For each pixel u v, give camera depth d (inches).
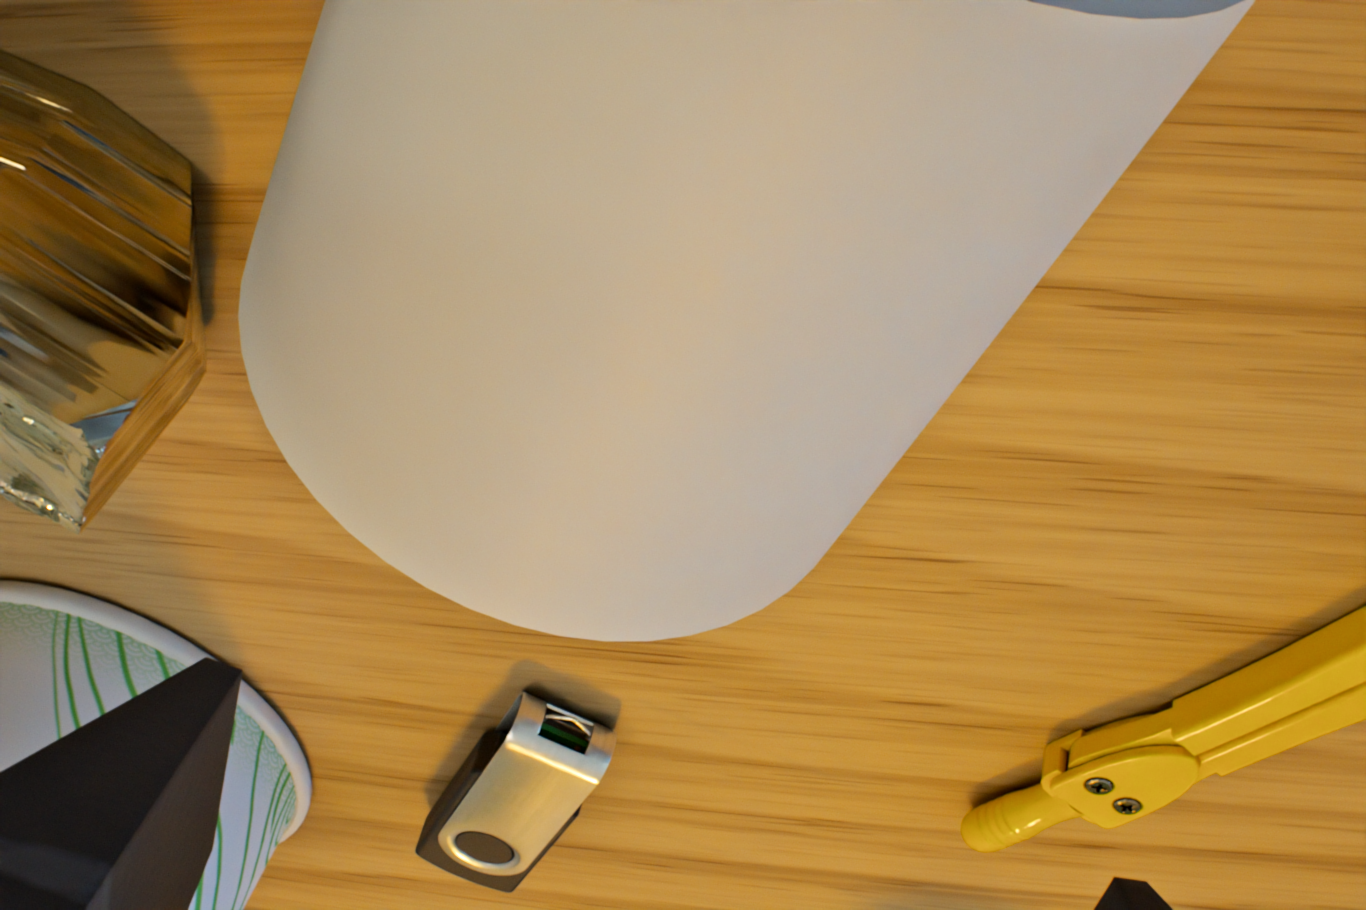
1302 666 9.17
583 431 5.45
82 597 11.38
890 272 4.94
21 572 11.45
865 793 11.21
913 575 9.60
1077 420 8.54
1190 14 4.45
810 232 4.76
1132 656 9.72
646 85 4.50
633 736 11.27
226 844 11.54
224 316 9.24
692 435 5.43
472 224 5.07
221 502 10.41
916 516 9.26
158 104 8.26
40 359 7.80
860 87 4.37
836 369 5.28
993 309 5.43
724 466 5.58
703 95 4.47
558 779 11.08
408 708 11.59
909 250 4.88
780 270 4.88
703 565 6.07
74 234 8.04
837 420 5.54
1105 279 7.88
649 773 11.55
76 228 8.05
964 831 10.92
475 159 4.94
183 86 8.15
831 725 10.75
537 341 5.23
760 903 12.50
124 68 8.14
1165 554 9.08
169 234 8.33
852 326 5.11
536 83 4.66
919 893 11.98
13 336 7.75
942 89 4.38
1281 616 9.24
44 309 7.86
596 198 4.80
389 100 5.11
